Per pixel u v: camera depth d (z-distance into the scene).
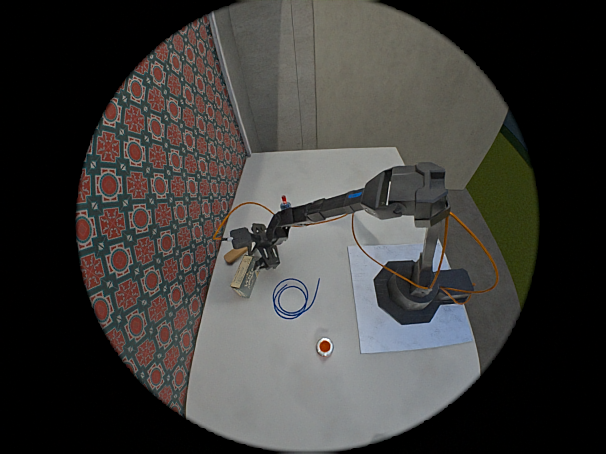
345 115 1.387
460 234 1.594
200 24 0.556
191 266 0.581
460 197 1.842
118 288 0.326
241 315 0.604
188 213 0.579
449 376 0.463
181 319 0.508
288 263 0.703
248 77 1.220
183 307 0.520
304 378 0.496
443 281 0.566
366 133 1.491
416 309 0.560
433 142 1.511
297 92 1.298
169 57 0.446
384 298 0.594
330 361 0.518
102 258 0.297
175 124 0.509
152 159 0.432
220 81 0.772
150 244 0.425
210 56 0.667
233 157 0.922
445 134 1.446
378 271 0.657
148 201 0.419
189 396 0.466
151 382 0.355
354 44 1.032
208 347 0.549
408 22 0.894
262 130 1.529
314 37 1.013
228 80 0.800
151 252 0.427
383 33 0.969
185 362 0.500
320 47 1.055
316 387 0.481
